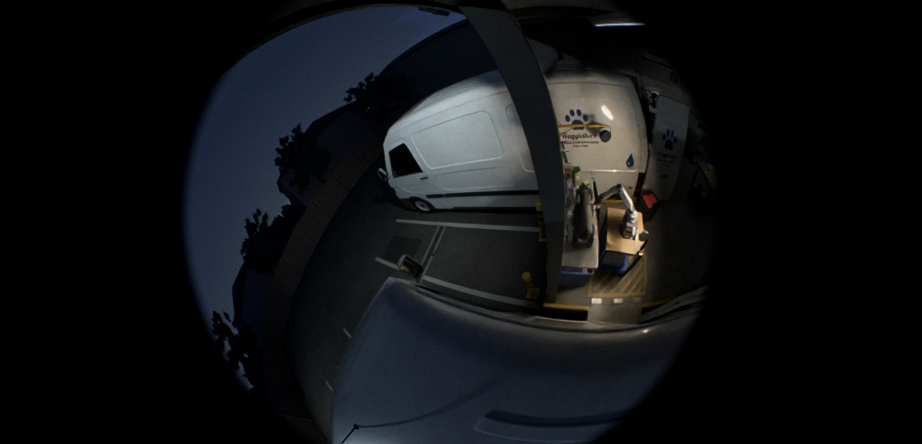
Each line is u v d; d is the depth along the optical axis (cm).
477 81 220.9
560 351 27.0
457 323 46.3
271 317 508.2
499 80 180.7
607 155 162.3
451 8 38.9
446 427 18.7
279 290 630.2
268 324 461.7
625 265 137.5
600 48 112.6
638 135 106.4
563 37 148.6
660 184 118.3
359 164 1156.1
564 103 150.5
